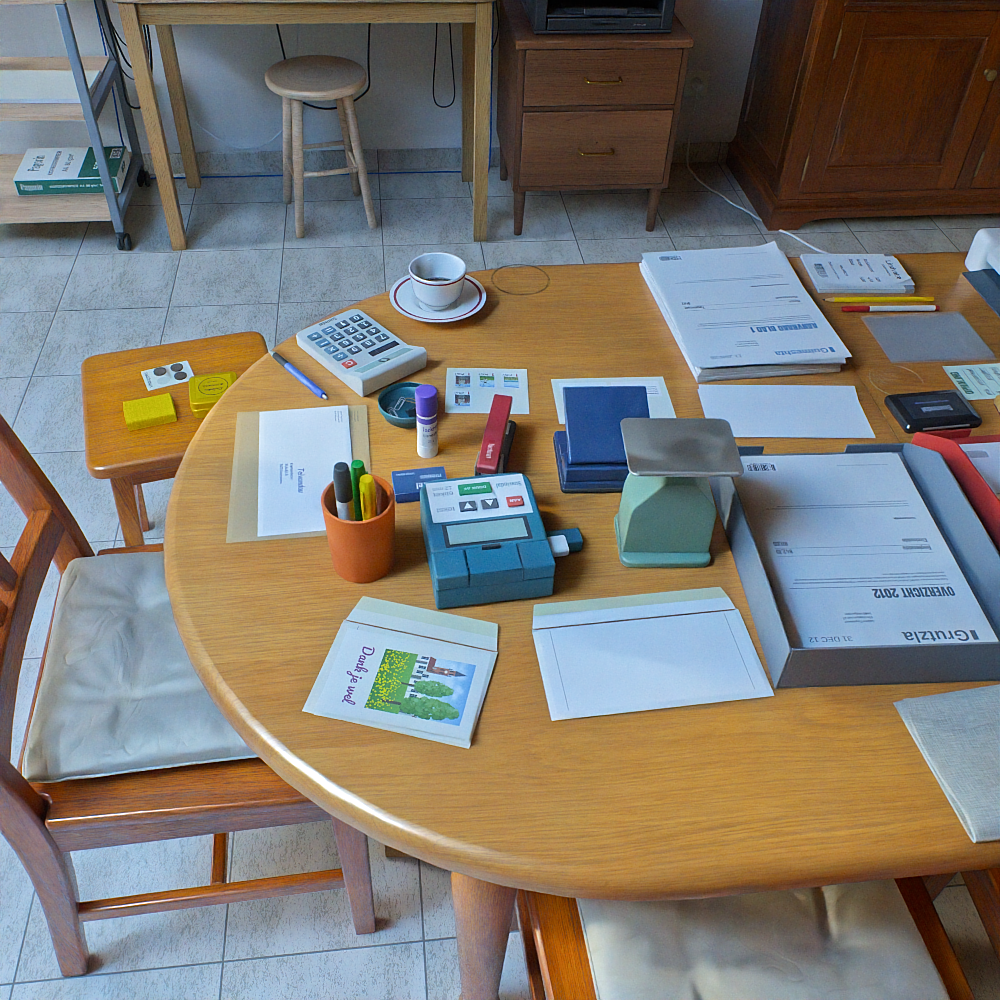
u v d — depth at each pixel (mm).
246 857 1606
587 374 1317
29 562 1296
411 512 1117
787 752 906
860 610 1007
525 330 1388
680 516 1031
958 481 1140
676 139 3471
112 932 1512
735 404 1276
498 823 846
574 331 1390
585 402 1152
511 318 1409
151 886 1566
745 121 3371
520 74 2737
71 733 1201
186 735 1197
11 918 1523
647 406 1154
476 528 1028
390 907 1554
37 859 1215
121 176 3000
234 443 1193
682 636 994
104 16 2881
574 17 2757
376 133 3333
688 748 905
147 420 1677
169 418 1691
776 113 3116
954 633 989
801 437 1233
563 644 982
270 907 1548
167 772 1212
